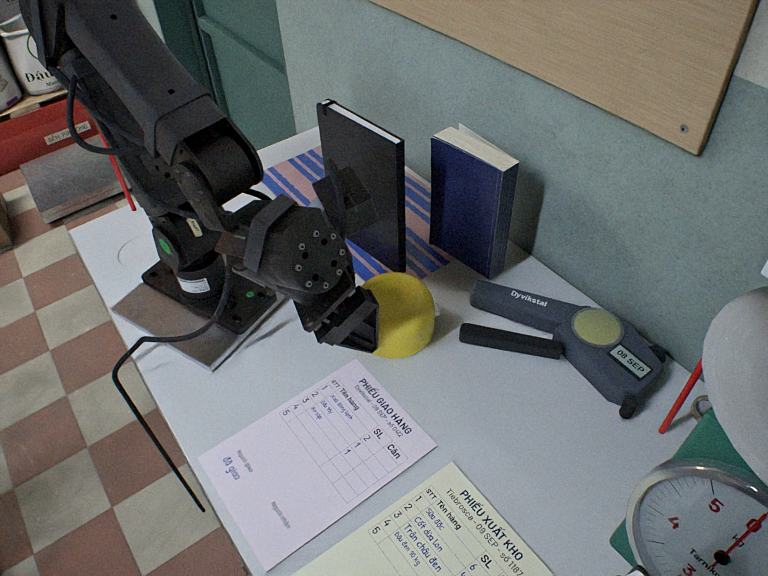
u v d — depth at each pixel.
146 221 0.889
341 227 0.529
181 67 0.519
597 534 0.536
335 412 0.637
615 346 0.651
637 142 0.583
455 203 0.744
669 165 0.564
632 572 0.323
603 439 0.607
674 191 0.573
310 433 0.619
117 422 1.500
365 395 0.651
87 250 0.846
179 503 1.340
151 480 1.382
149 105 0.493
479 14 0.661
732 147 0.501
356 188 0.555
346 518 0.555
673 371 0.664
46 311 1.791
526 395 0.649
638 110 0.550
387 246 0.767
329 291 0.596
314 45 1.042
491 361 0.683
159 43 0.515
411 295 0.681
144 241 0.856
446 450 0.604
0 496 1.351
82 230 0.880
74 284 1.875
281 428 0.624
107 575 1.221
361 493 0.570
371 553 0.528
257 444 0.611
